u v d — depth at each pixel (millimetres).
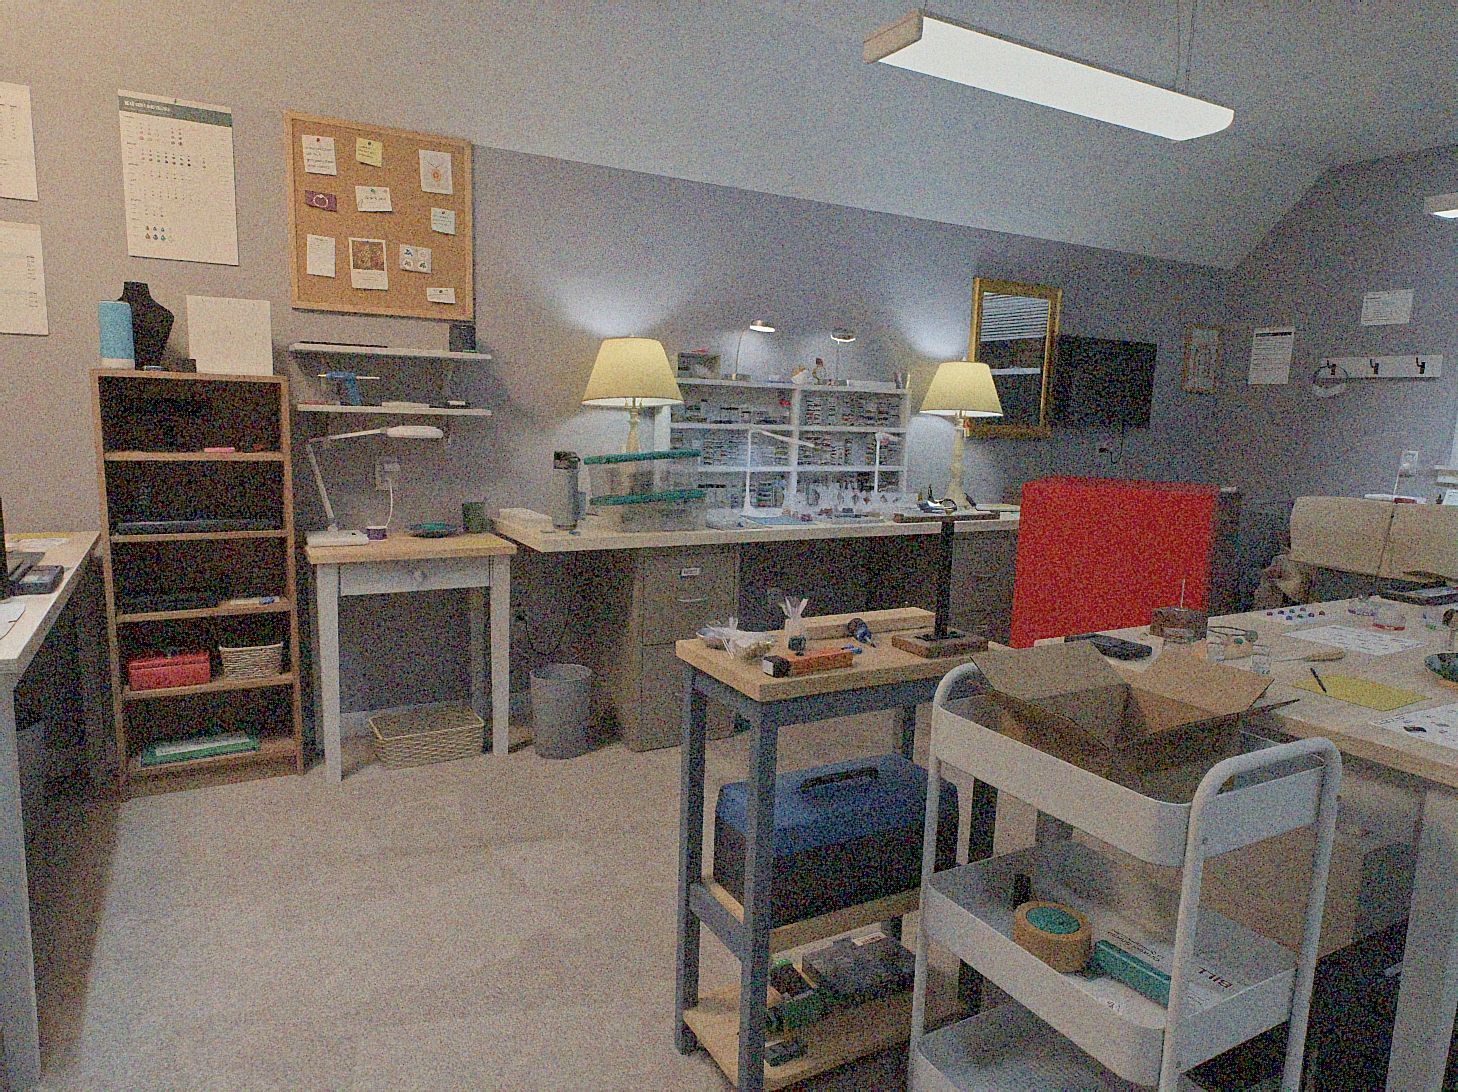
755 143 3484
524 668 3489
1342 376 4688
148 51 2593
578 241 3347
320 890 2214
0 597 1774
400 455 3158
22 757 2359
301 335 2957
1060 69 2401
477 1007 1808
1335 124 4038
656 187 3460
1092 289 4654
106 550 2535
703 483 3721
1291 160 4575
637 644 3090
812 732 3410
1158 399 5023
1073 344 4549
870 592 4183
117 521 2767
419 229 3071
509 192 3204
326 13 2662
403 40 2788
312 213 2911
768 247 3727
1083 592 3284
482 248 3188
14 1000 1536
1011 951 1276
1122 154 4161
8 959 1522
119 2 2479
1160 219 4611
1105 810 1130
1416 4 2873
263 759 2829
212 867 2304
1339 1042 1390
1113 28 3124
